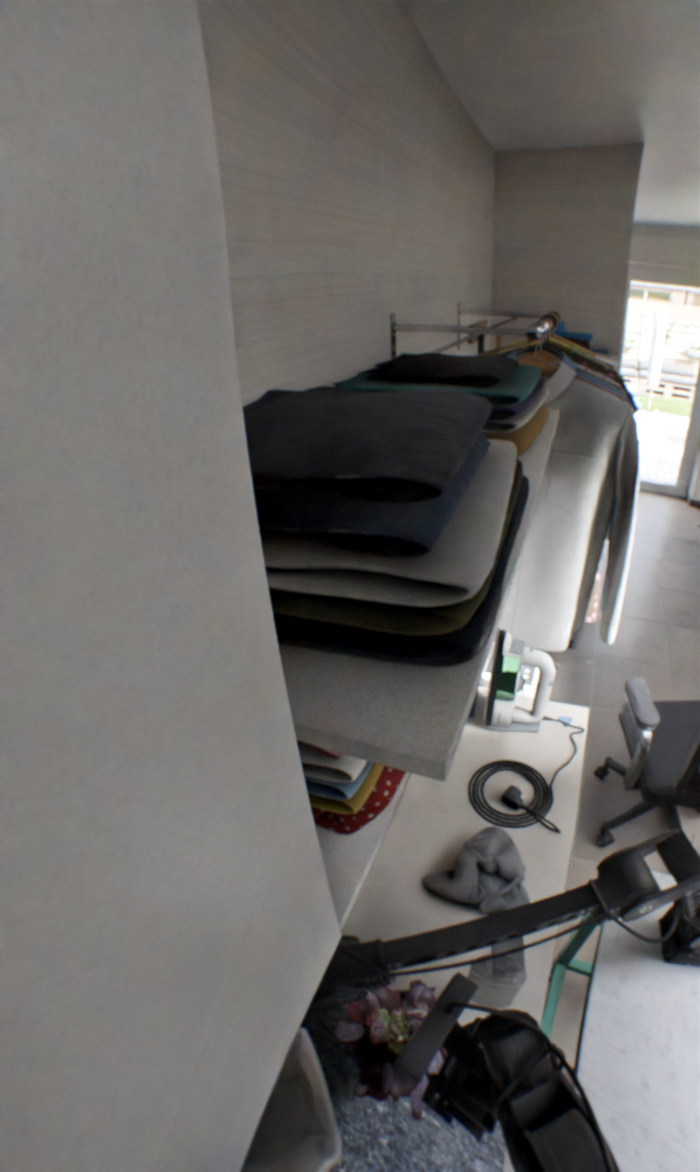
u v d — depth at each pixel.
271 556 0.376
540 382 0.856
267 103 0.568
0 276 0.084
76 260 0.098
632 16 0.935
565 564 1.319
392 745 0.312
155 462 0.140
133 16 0.097
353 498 0.359
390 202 0.996
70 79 0.088
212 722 0.190
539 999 0.766
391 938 0.883
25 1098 0.119
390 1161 0.597
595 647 3.003
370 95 0.809
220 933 0.213
